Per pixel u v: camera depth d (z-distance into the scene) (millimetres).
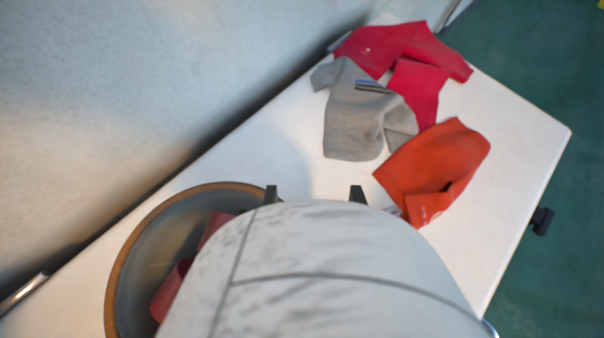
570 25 1552
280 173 364
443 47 492
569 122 1240
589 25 1569
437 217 340
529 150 419
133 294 219
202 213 270
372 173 374
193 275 50
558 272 943
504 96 462
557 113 1257
